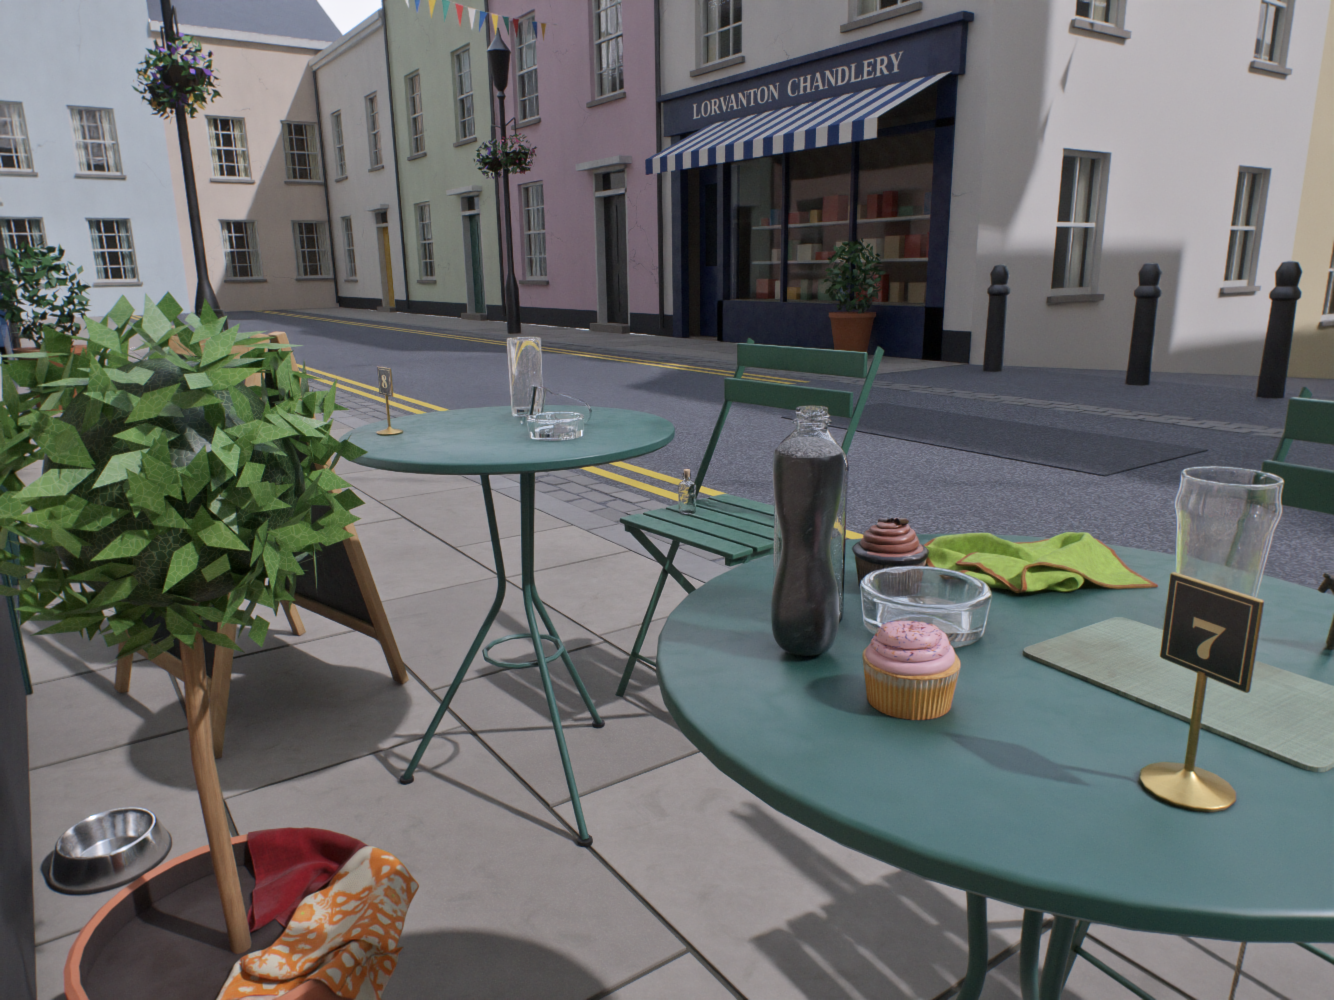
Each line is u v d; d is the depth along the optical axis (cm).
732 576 85.6
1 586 81.2
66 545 75.4
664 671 65.8
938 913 144.5
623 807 174.5
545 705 215.8
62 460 77.2
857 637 71.1
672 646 70.0
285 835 116.6
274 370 92.0
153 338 80.0
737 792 178.8
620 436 157.6
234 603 83.7
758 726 57.7
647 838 164.8
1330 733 55.0
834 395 195.6
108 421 81.1
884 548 79.0
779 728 57.4
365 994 97.4
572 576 306.2
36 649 253.1
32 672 238.4
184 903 110.6
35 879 156.7
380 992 99.6
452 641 254.0
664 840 164.2
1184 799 48.4
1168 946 136.9
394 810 174.7
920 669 56.9
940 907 145.9
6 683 175.5
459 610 277.0
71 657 247.4
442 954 137.7
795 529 64.5
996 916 143.7
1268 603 76.7
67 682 232.6
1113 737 55.6
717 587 82.7
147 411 76.4
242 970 98.4
